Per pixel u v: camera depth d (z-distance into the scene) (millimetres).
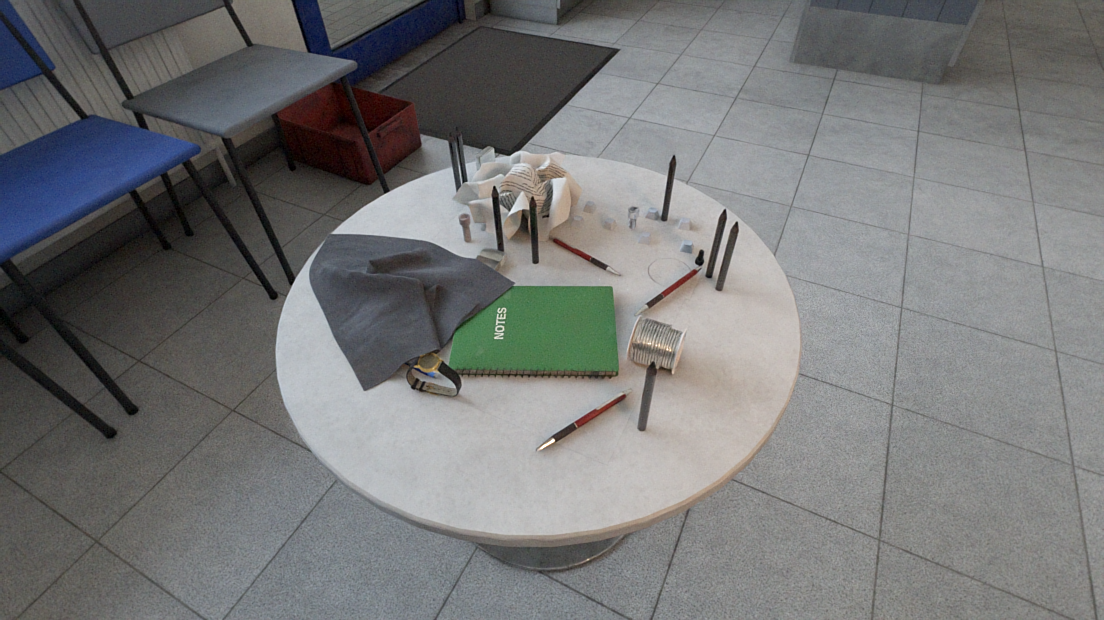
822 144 2042
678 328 749
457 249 876
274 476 1183
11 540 1103
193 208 1874
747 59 2575
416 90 2437
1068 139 2018
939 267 1571
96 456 1229
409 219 934
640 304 782
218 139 1828
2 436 1271
